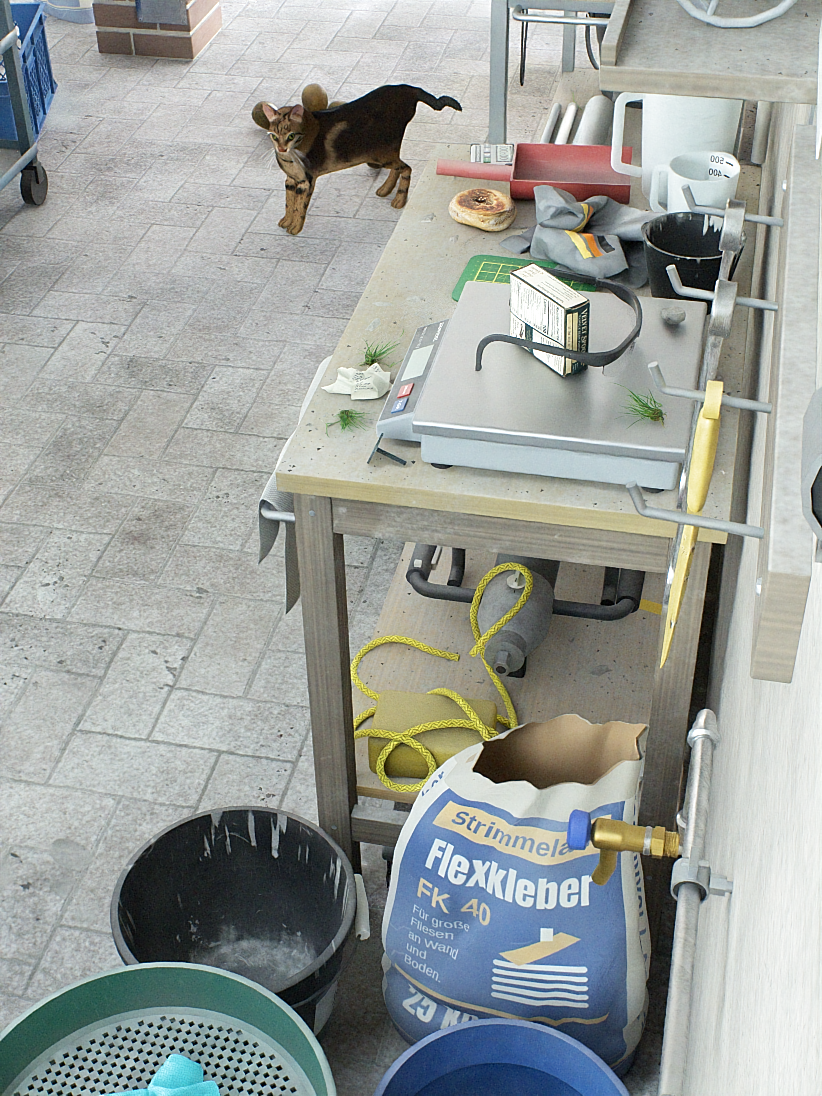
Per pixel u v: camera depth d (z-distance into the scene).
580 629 2.317
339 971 1.848
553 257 2.030
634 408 1.658
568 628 2.319
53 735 2.442
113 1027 1.688
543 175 2.252
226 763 2.387
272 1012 1.639
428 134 4.247
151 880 1.974
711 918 1.300
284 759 2.391
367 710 2.174
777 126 2.443
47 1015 1.640
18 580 2.750
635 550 1.679
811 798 0.580
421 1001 1.878
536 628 2.137
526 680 2.231
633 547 1.677
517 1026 1.715
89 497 2.943
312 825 1.976
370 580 2.731
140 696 2.509
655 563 1.684
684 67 1.167
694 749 1.138
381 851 2.242
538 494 1.665
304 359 3.325
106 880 2.210
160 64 4.696
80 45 4.836
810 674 0.649
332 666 1.889
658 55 1.187
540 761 1.781
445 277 2.051
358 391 1.798
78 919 2.156
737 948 0.907
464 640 2.302
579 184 2.164
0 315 3.501
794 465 0.774
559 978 1.775
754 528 0.794
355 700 2.206
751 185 2.253
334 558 1.782
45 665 2.572
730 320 0.971
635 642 2.292
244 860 2.043
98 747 2.419
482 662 2.263
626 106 3.669
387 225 3.818
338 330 3.420
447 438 1.667
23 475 3.005
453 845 1.724
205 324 3.452
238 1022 1.686
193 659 2.576
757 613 0.753
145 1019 1.695
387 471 1.704
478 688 2.220
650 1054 1.970
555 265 2.063
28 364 3.331
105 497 2.942
